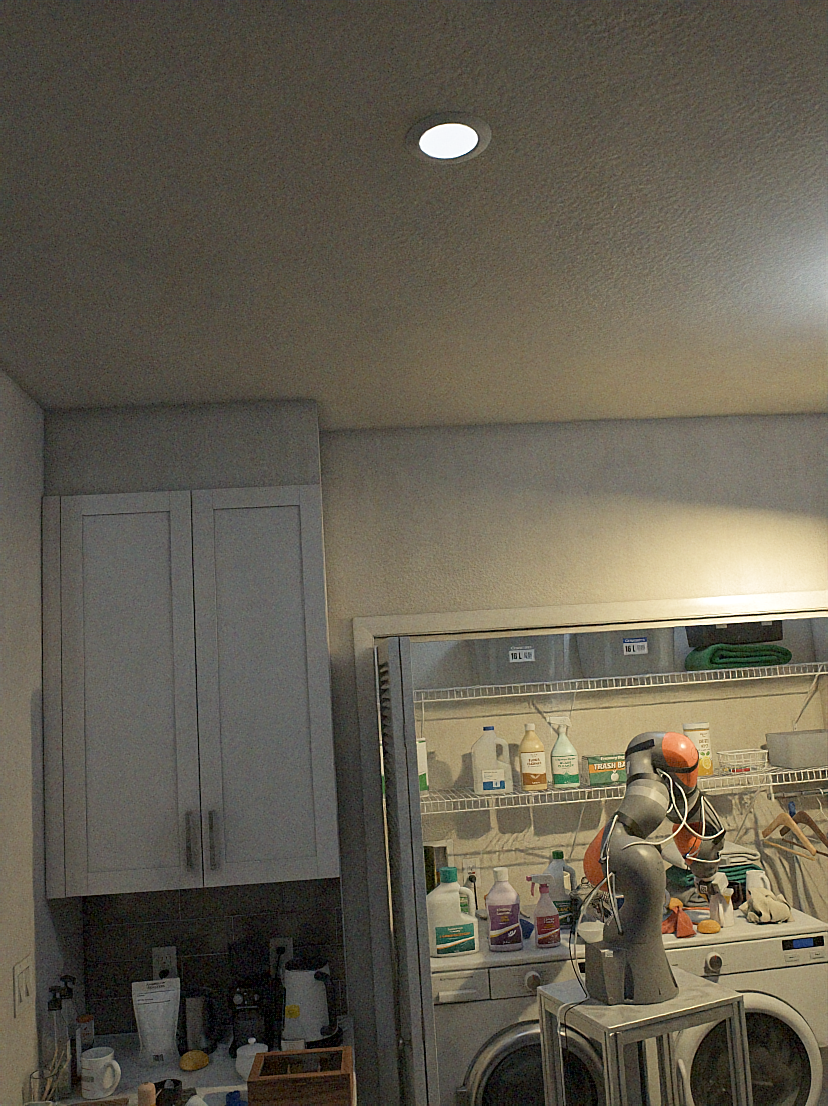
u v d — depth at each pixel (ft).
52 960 7.516
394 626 9.113
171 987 7.734
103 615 7.863
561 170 4.850
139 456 8.169
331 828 7.726
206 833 7.634
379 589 9.196
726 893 9.844
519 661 11.598
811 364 8.256
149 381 7.619
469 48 3.853
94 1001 8.341
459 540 9.344
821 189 5.181
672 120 4.451
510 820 12.101
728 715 12.570
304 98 4.116
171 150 4.437
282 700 7.879
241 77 3.941
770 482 9.730
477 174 4.841
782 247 5.893
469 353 7.477
